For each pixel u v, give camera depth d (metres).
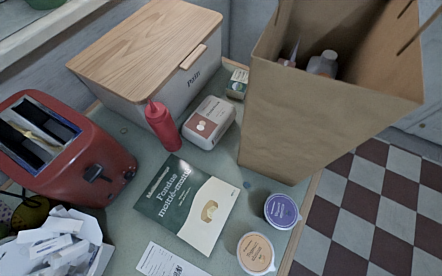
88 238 0.366
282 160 0.386
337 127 0.242
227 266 0.416
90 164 0.365
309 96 0.220
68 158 0.337
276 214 0.393
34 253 0.313
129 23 0.552
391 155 1.325
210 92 0.651
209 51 0.580
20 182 0.318
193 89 0.598
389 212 1.152
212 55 0.609
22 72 0.460
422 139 1.380
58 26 0.449
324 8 0.411
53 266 0.315
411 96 0.194
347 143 0.260
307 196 0.483
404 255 1.047
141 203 0.468
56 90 0.542
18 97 0.406
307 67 0.466
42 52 0.476
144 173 0.518
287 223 0.385
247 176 0.510
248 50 1.384
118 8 0.592
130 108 0.475
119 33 0.530
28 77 0.474
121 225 0.458
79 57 0.486
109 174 0.420
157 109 0.404
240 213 0.466
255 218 0.461
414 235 1.093
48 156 0.416
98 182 0.401
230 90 0.611
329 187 1.228
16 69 0.448
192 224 0.436
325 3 0.403
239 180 0.505
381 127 0.213
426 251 1.054
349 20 0.410
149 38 0.518
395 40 0.270
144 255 0.427
